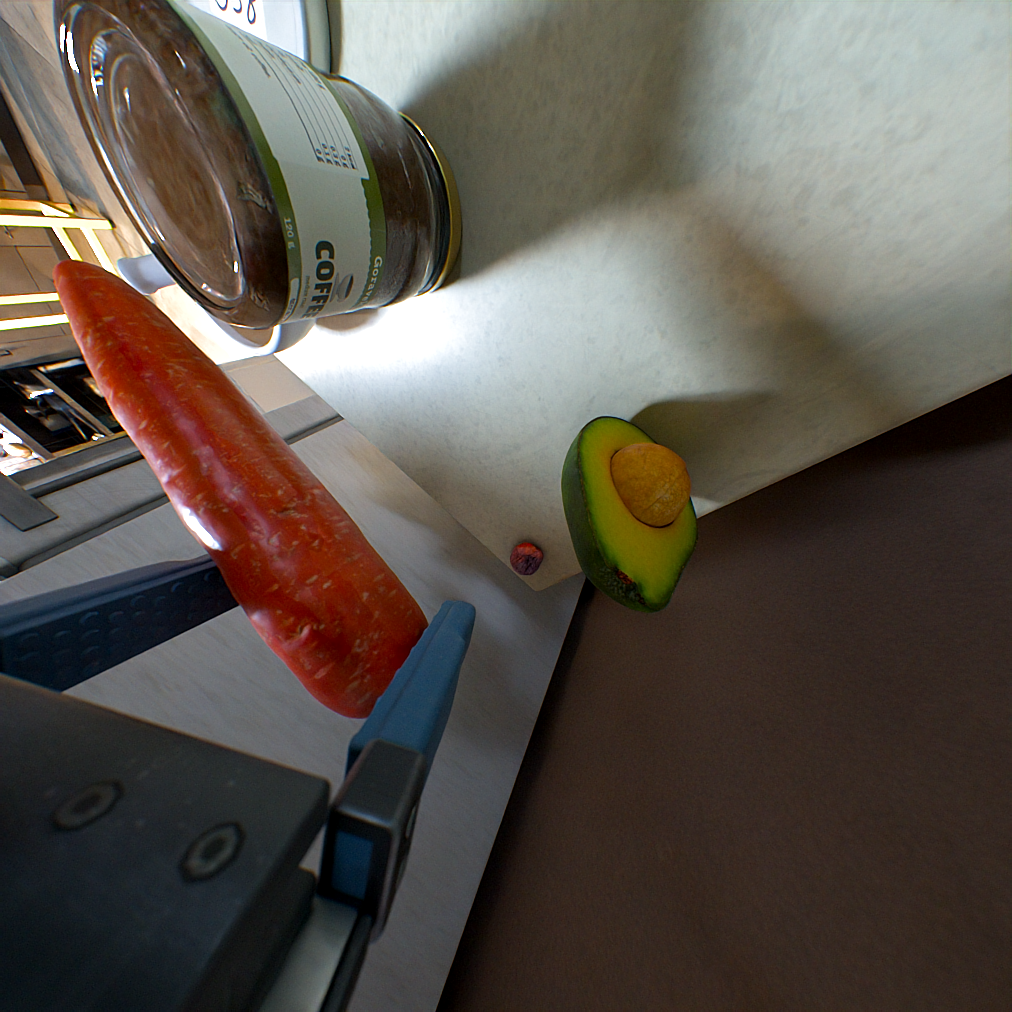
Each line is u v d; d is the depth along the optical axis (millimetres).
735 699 335
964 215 97
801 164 105
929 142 93
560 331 167
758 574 421
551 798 424
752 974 209
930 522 311
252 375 1467
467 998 331
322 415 552
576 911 311
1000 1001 151
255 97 80
